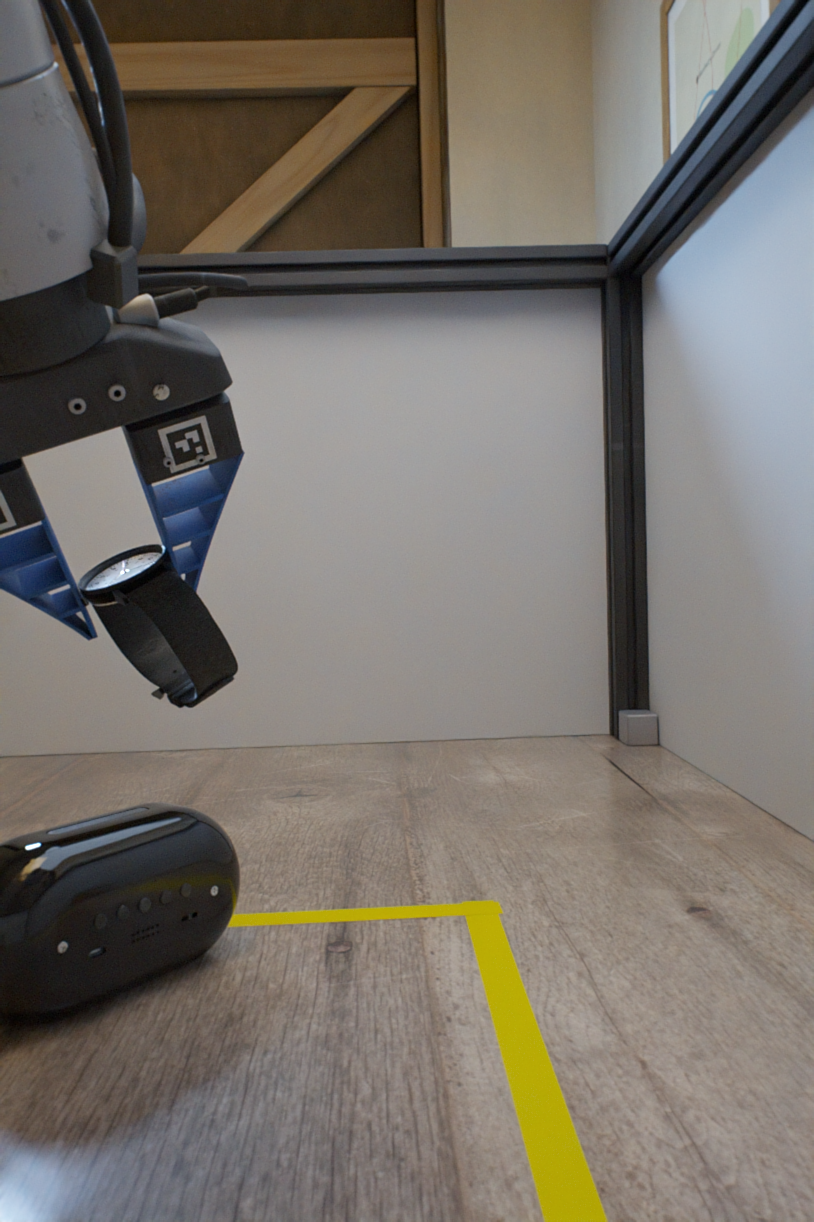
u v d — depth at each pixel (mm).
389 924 567
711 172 821
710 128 772
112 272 286
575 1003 458
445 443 1137
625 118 1470
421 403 1134
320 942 543
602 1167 333
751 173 773
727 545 855
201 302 1120
